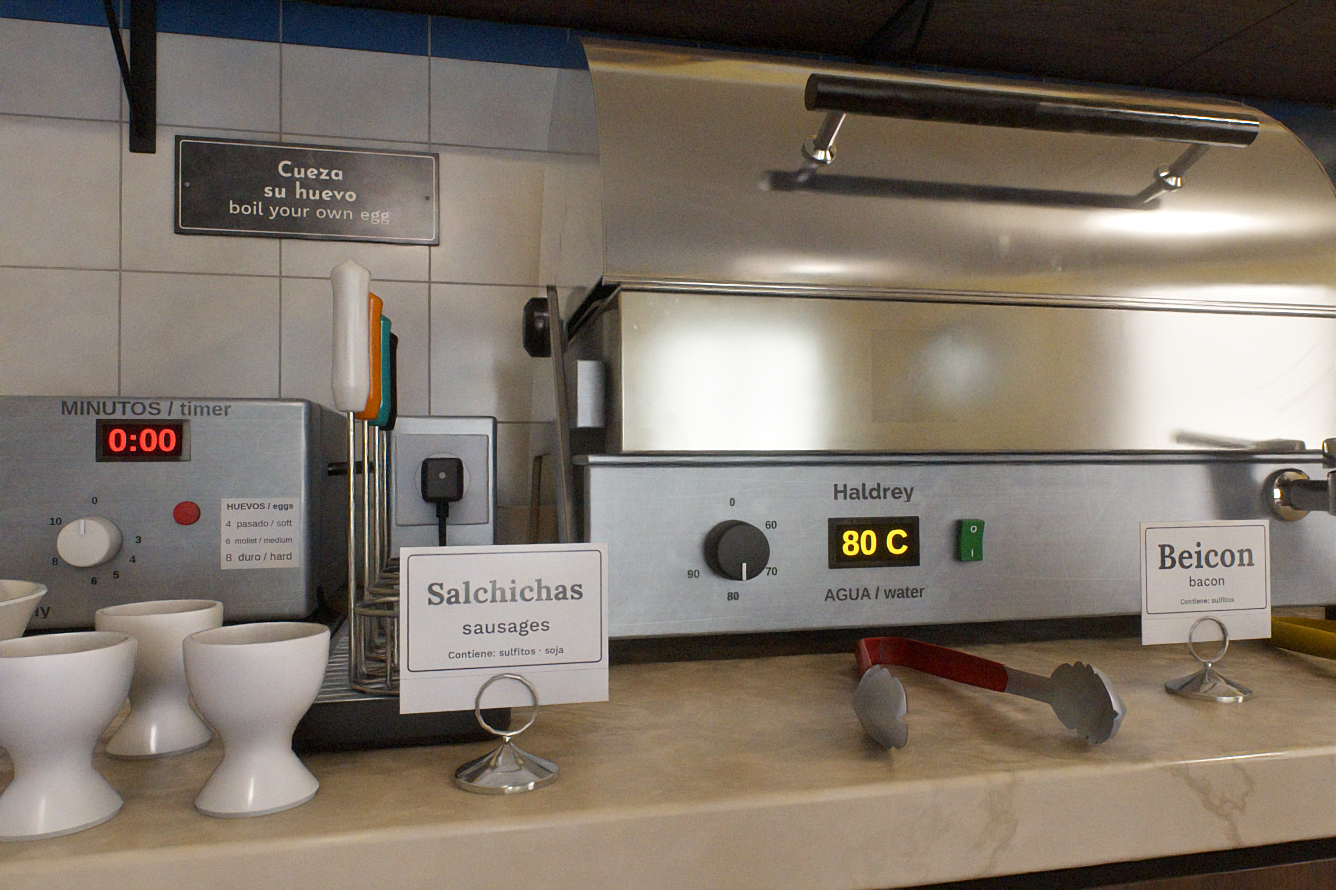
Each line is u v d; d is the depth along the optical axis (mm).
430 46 1007
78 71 930
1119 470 630
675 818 332
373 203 988
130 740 391
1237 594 494
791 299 558
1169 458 640
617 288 541
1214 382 624
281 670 325
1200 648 608
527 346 732
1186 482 642
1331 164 838
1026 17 1027
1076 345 601
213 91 958
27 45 920
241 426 664
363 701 395
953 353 581
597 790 347
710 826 335
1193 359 621
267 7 970
